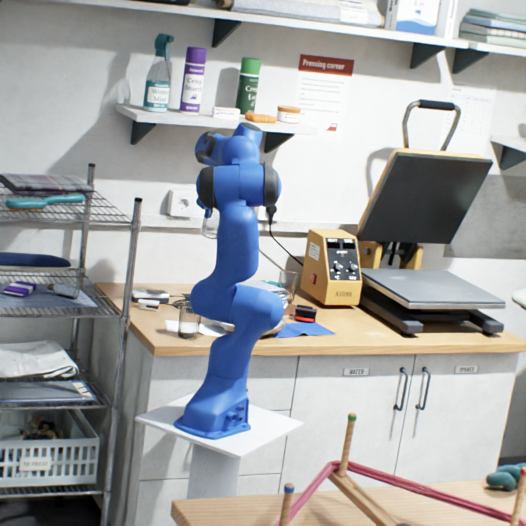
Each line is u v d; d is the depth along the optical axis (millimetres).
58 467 3656
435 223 4142
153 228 3991
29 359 3736
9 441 3446
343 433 3764
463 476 4012
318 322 3840
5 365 3634
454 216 4146
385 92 4202
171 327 3572
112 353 3778
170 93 3886
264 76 4002
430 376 3790
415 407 3848
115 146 3860
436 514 2338
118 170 3886
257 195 3027
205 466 3222
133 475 3563
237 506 2258
